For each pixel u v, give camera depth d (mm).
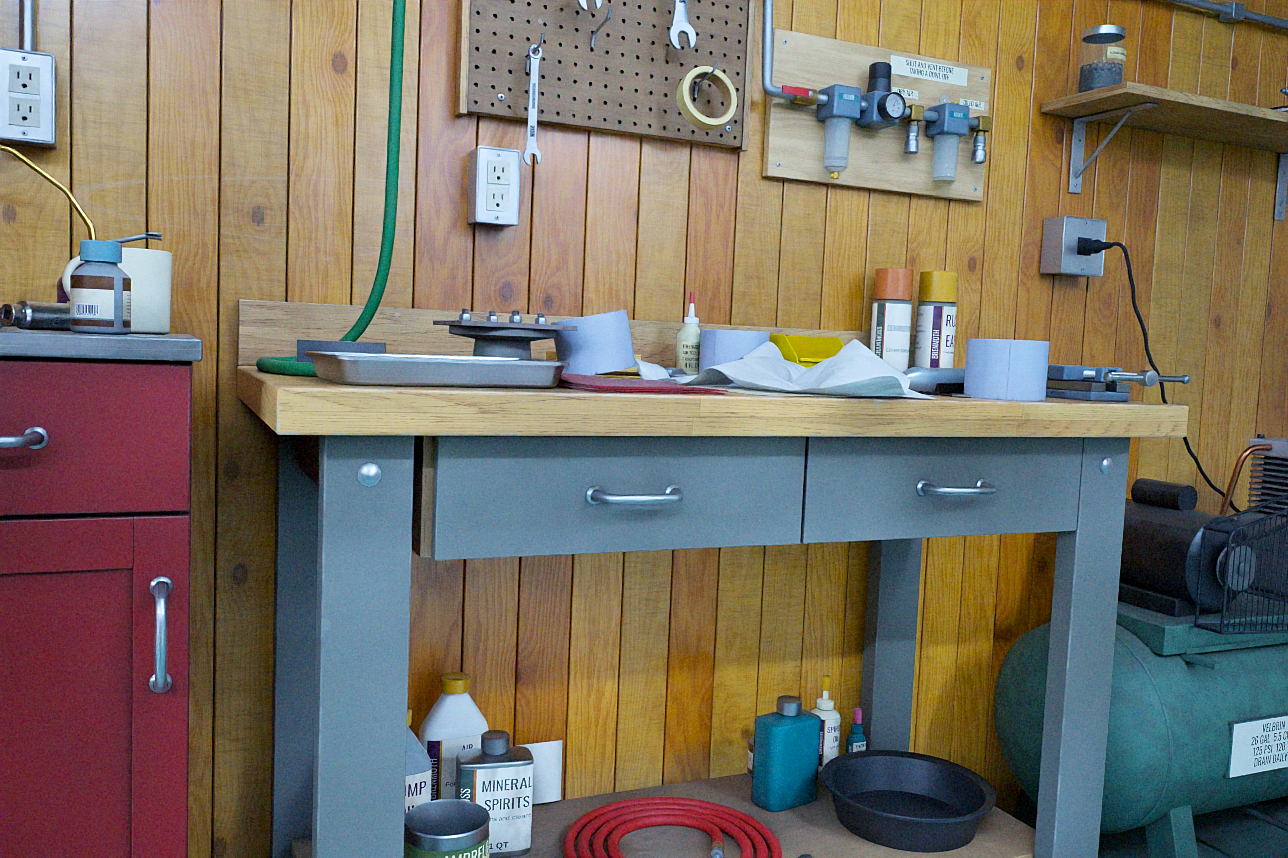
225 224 1455
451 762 1541
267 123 1466
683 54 1683
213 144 1440
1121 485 1504
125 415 1020
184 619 1058
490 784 1452
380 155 1532
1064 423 1382
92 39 1371
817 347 1723
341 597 1068
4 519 993
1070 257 2014
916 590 1915
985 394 1402
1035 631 1903
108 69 1381
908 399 1280
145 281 1206
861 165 1847
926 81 1887
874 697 1897
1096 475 1482
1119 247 2141
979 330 2014
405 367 1067
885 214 1901
